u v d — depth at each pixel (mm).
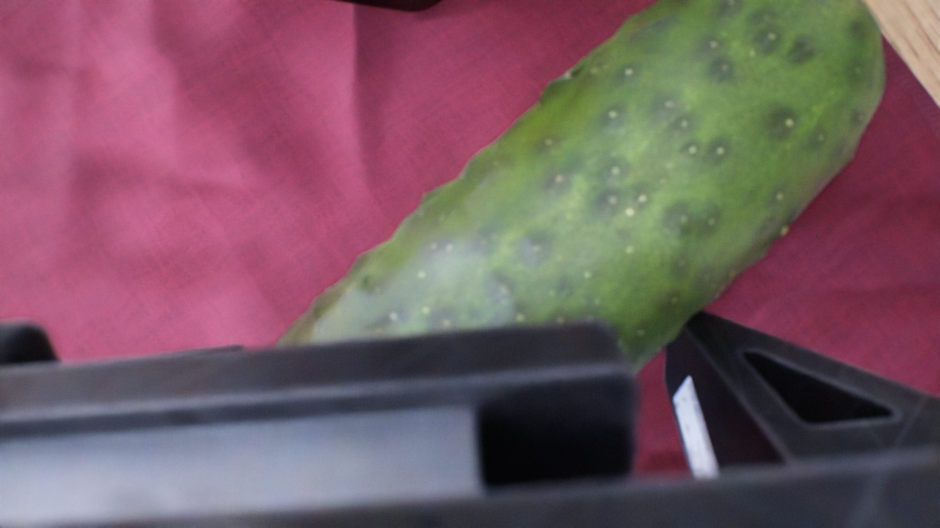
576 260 75
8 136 127
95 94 128
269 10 129
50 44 129
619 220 76
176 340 124
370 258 87
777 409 69
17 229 126
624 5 130
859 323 124
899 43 131
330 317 81
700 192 77
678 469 122
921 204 127
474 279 76
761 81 80
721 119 79
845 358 124
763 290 125
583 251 75
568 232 76
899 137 127
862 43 86
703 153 77
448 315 75
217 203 126
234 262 125
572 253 76
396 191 127
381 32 129
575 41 129
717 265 81
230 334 124
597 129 79
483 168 85
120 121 127
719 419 79
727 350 83
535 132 83
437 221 82
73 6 129
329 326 80
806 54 82
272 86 128
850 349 124
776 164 80
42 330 55
